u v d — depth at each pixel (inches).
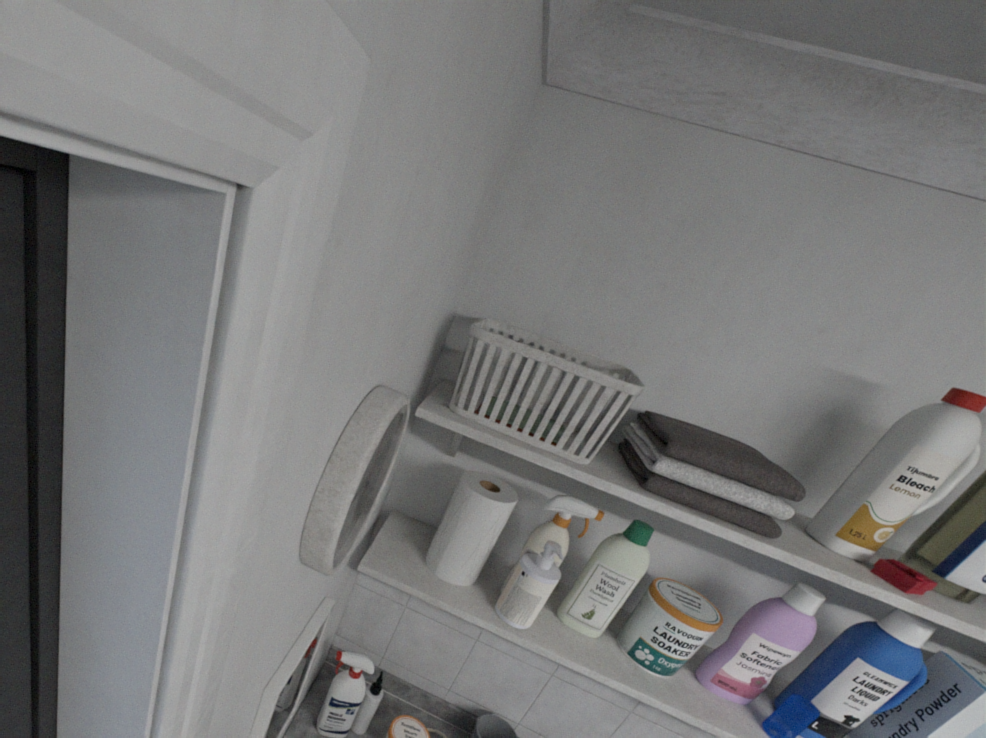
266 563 17.78
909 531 35.20
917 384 32.19
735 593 40.49
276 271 8.77
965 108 25.78
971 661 36.89
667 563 41.36
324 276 12.21
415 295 22.86
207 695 14.99
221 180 7.21
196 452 9.66
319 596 33.00
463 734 53.66
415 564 40.72
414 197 16.53
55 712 14.38
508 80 22.81
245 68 5.85
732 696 36.77
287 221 8.41
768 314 33.33
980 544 28.58
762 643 34.68
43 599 11.90
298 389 13.69
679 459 29.59
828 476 35.56
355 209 12.32
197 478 9.89
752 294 33.22
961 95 25.21
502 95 22.91
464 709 53.66
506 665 49.91
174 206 7.80
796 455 35.71
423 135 14.84
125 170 7.85
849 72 26.29
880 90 26.57
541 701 50.14
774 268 32.38
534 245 36.19
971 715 31.43
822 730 35.03
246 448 10.47
